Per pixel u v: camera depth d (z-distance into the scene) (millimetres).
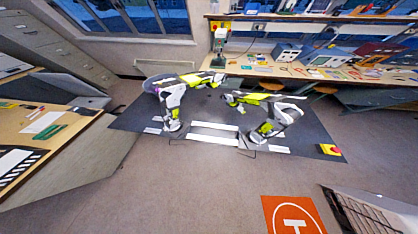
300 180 953
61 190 591
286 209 815
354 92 1084
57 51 1263
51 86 1346
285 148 540
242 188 911
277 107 255
